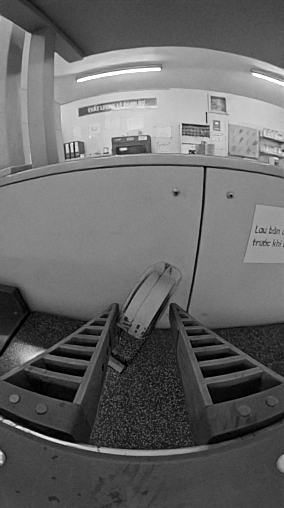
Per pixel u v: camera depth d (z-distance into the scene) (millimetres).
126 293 246
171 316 120
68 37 140
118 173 170
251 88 1622
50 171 174
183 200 174
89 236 210
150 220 189
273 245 178
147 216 188
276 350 188
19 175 180
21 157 222
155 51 1146
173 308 122
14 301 272
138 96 2373
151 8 87
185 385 68
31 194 193
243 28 88
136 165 163
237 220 173
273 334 215
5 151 191
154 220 189
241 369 61
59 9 67
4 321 268
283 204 153
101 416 144
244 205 164
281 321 239
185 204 175
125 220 194
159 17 107
